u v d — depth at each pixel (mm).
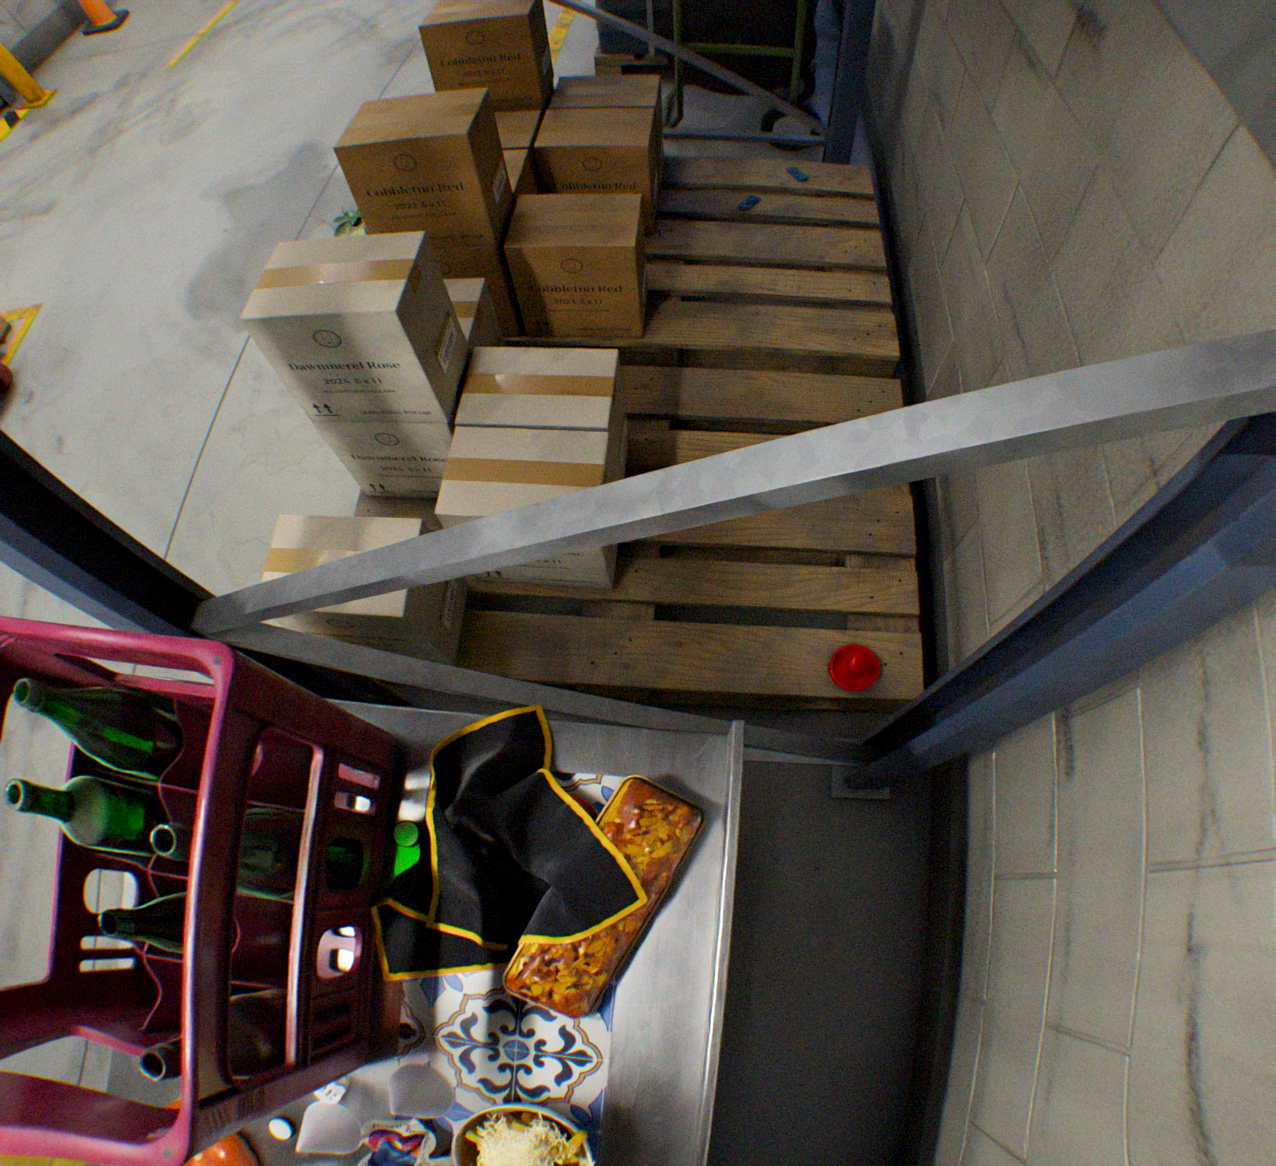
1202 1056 505
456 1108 659
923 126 1680
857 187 2058
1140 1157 551
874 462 400
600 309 1754
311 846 604
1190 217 633
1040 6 887
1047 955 879
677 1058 679
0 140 3049
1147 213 724
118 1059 666
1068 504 1004
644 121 1743
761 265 2092
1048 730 1014
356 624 1307
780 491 434
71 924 589
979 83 1232
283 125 2644
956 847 1328
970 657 889
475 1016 703
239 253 2301
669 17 1972
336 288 1123
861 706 1546
